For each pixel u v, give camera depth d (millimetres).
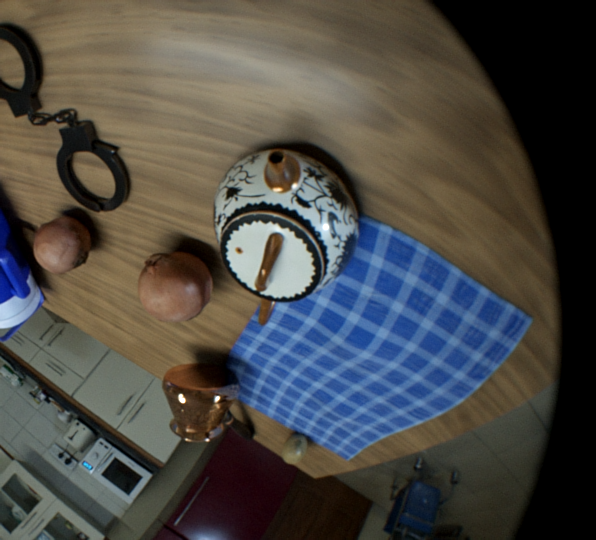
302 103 114
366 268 155
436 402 148
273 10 78
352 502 1635
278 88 118
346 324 198
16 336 2479
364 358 199
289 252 143
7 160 369
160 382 2064
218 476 1553
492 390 84
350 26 55
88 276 482
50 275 581
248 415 455
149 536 1619
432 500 703
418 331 140
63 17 155
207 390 338
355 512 1579
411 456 994
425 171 78
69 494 2240
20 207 450
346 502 1656
